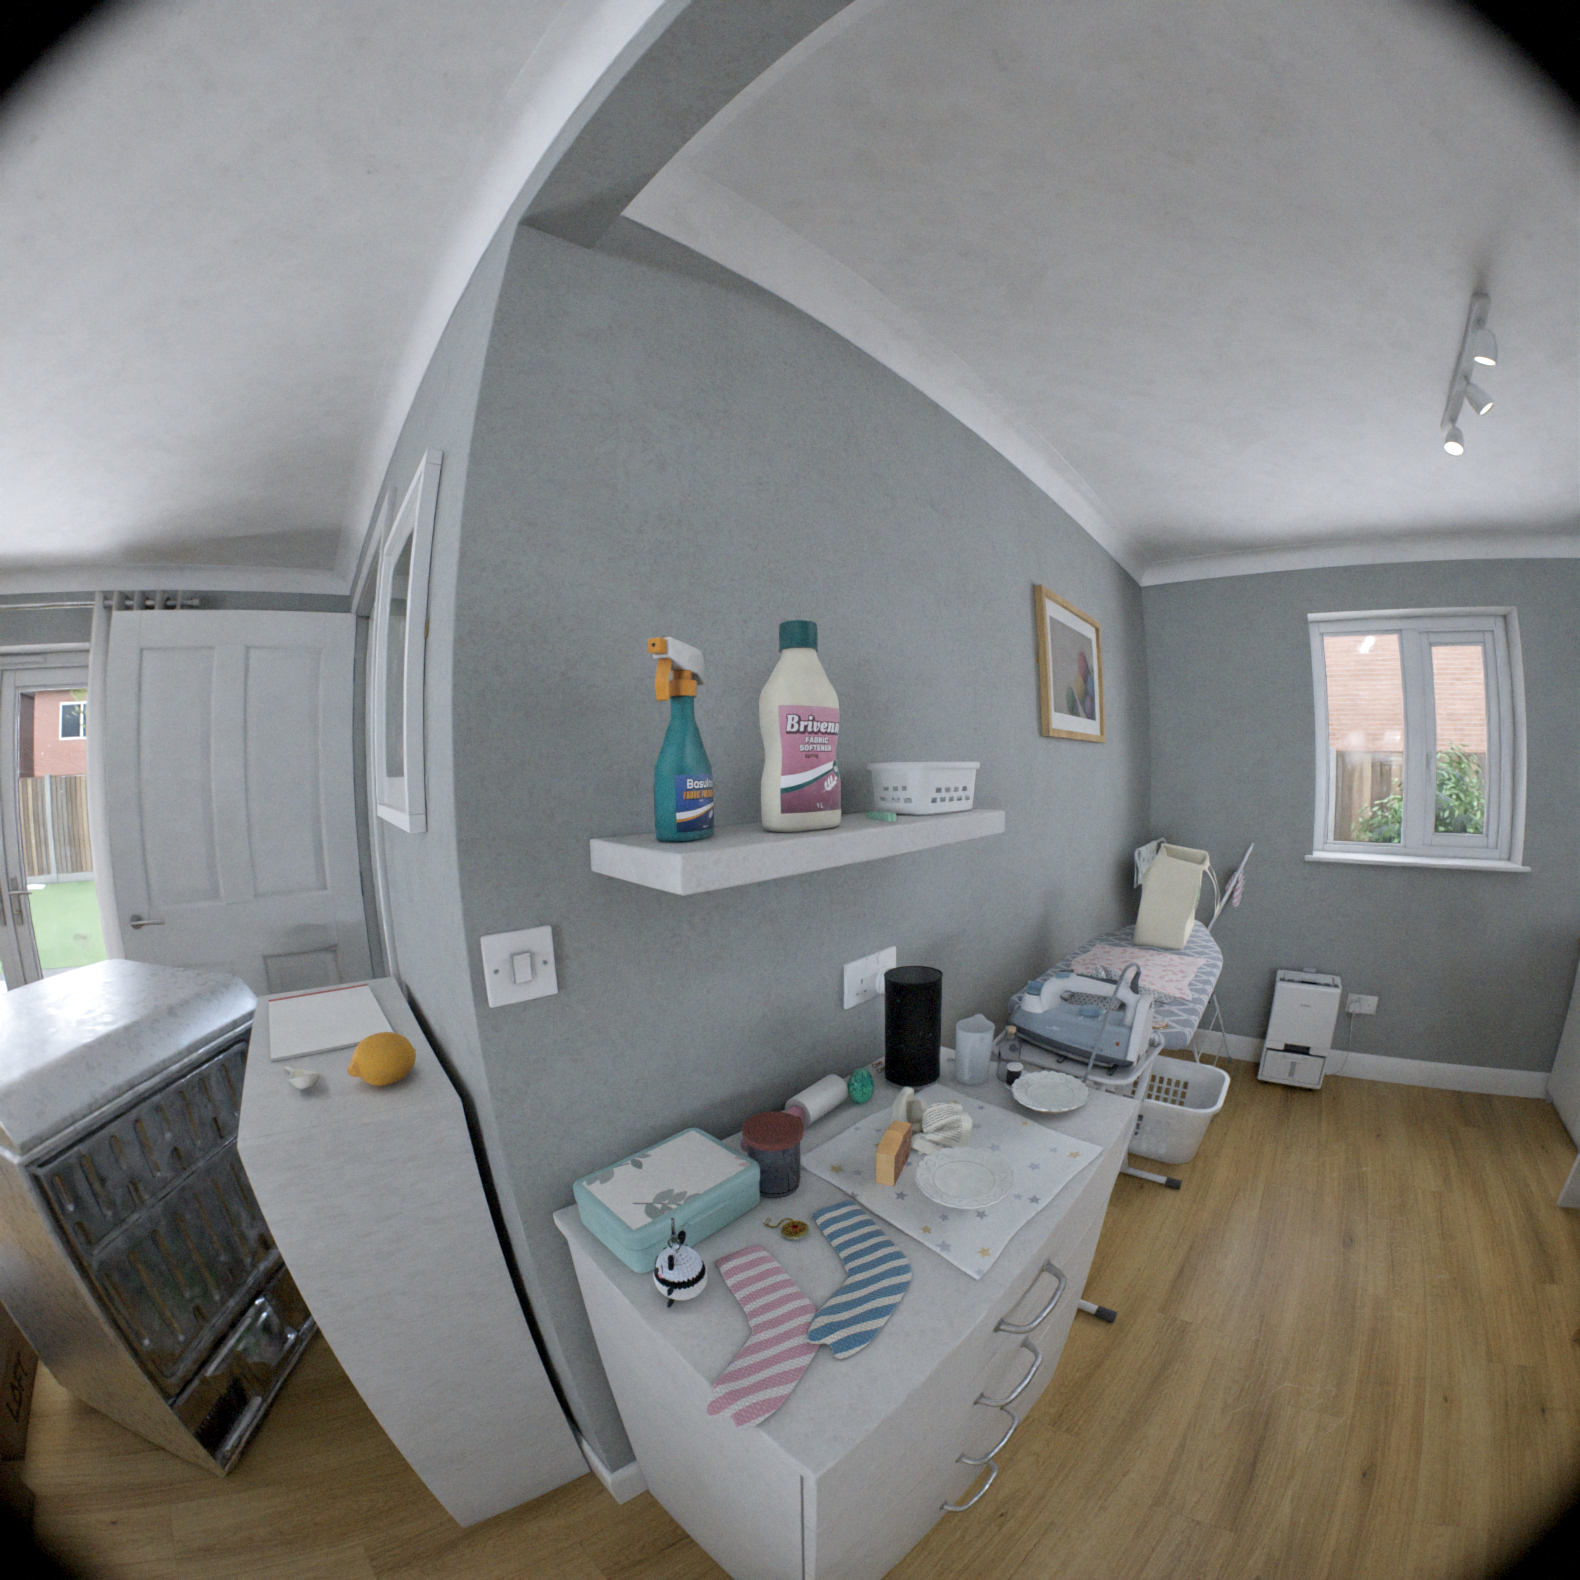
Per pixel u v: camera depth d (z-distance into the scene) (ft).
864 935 3.499
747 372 2.732
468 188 1.854
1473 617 4.899
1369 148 0.944
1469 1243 2.506
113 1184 1.669
